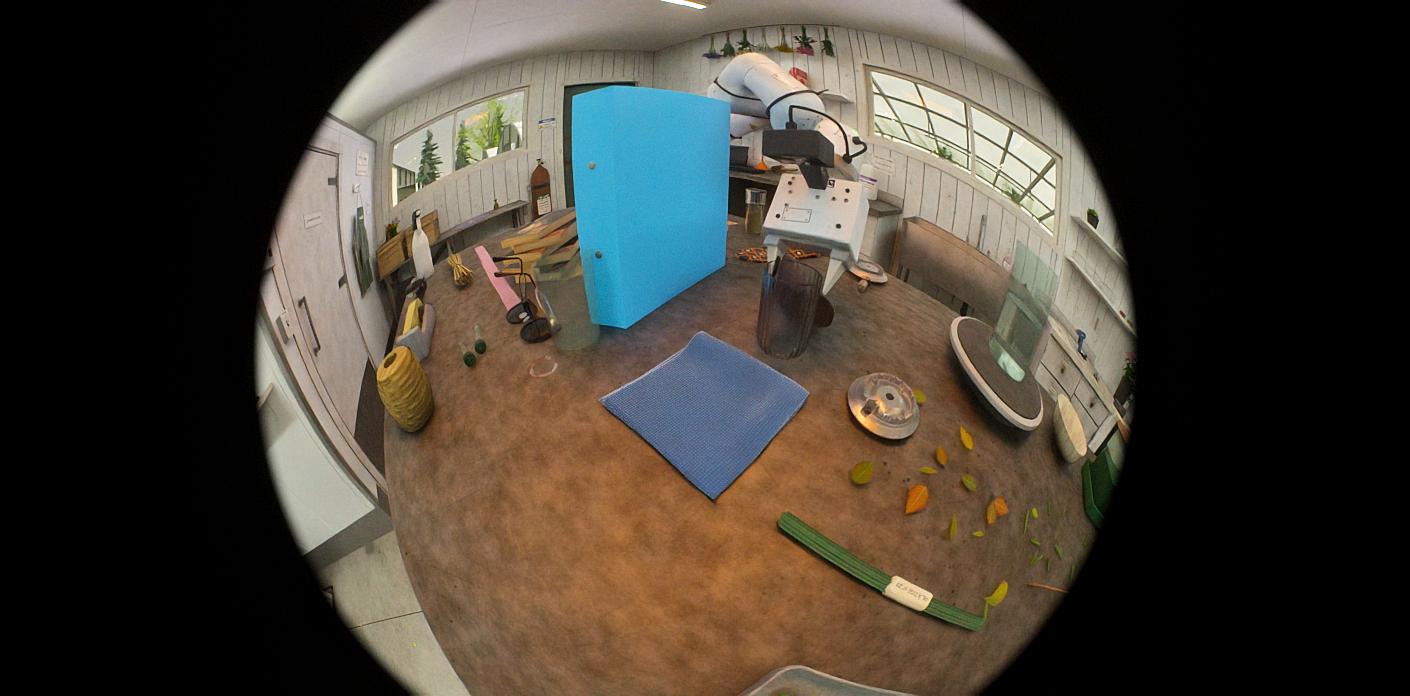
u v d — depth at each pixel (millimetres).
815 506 229
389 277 1498
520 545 189
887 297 523
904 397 299
